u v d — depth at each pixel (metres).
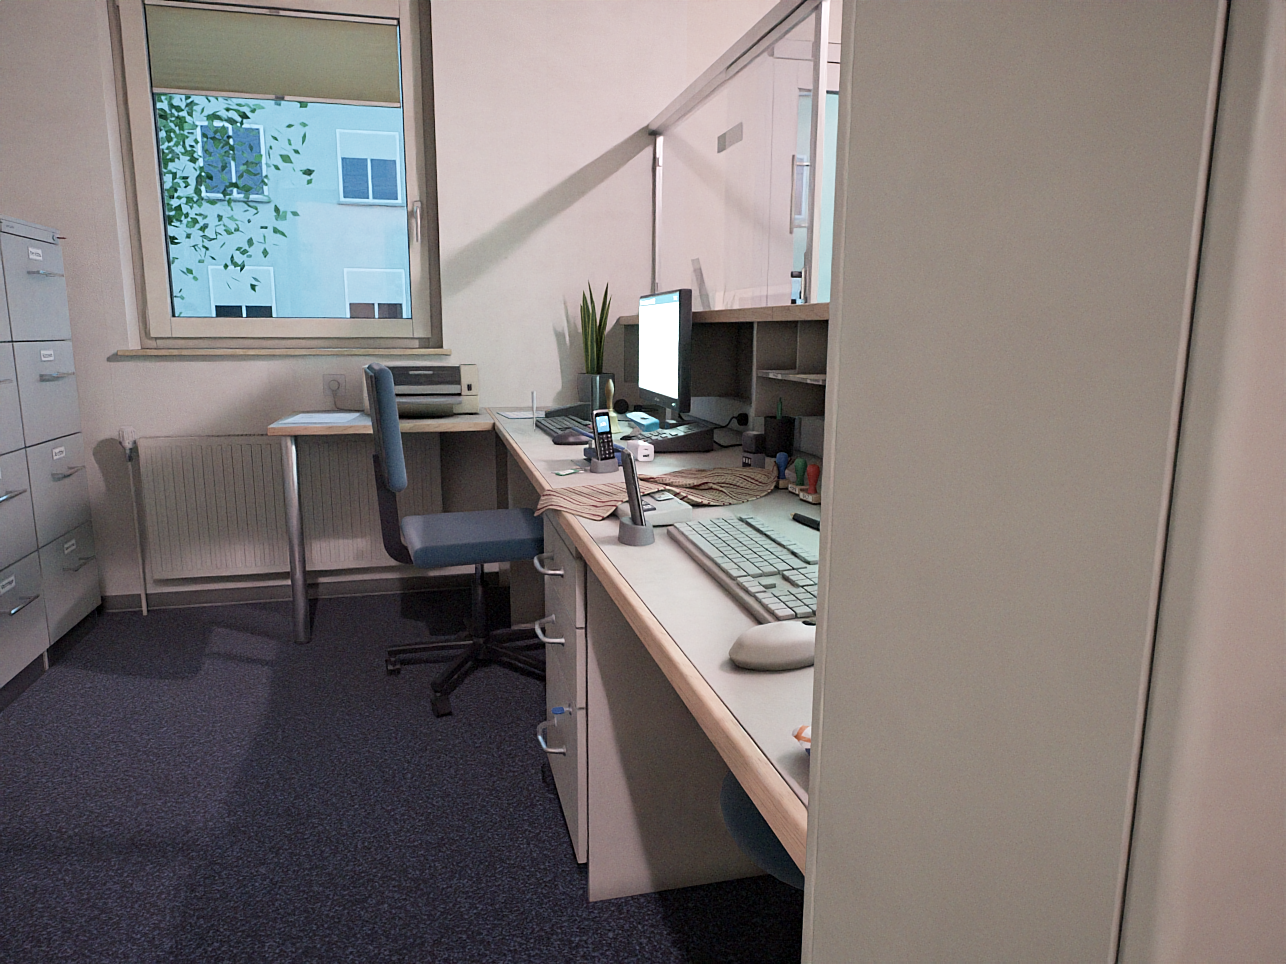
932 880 0.220
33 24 2.809
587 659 1.491
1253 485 0.135
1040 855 0.179
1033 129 0.173
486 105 3.182
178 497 3.066
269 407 3.185
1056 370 0.169
